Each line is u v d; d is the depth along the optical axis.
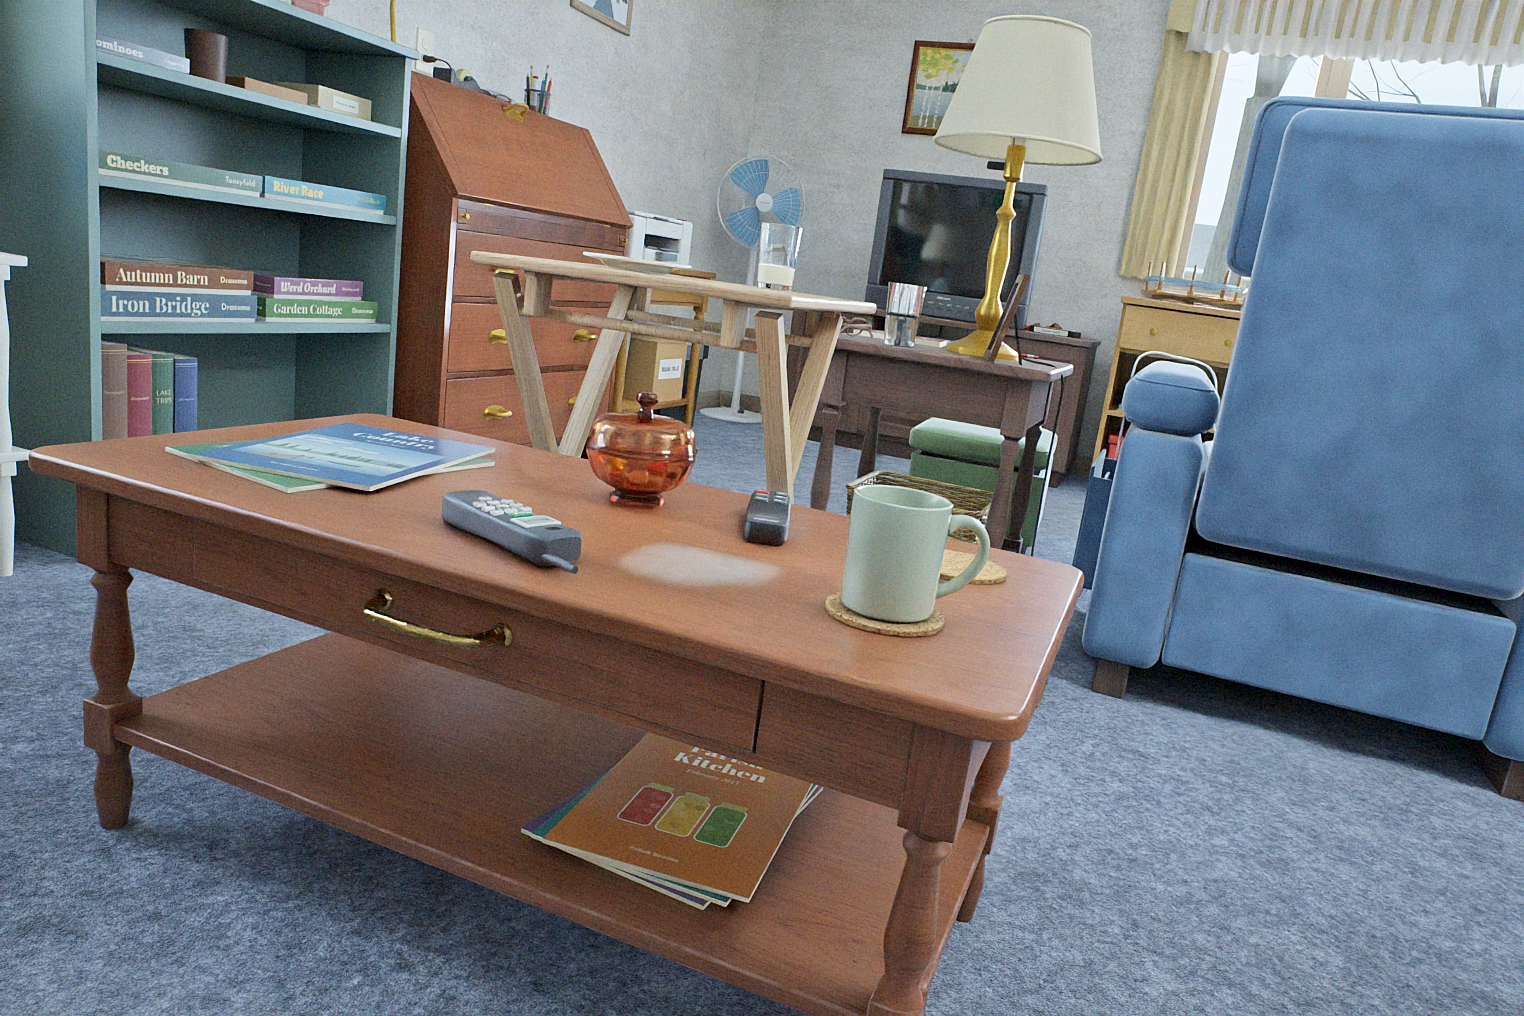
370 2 2.590
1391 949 1.209
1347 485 1.641
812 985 0.819
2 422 1.694
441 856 0.926
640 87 3.861
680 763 1.124
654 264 1.405
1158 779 1.581
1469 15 3.662
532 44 3.220
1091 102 1.910
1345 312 1.554
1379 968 1.168
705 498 1.181
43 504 1.885
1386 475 1.613
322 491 0.987
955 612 0.882
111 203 2.059
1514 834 1.560
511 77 3.158
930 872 0.755
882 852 1.029
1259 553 1.907
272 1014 0.880
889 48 4.549
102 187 2.036
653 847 0.956
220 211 2.291
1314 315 1.572
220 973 0.919
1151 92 4.191
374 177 2.399
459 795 1.025
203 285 1.986
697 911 0.893
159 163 1.852
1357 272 1.530
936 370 1.947
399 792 1.015
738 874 0.931
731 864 0.946
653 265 1.415
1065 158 2.103
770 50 4.749
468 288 2.518
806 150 4.760
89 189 1.720
